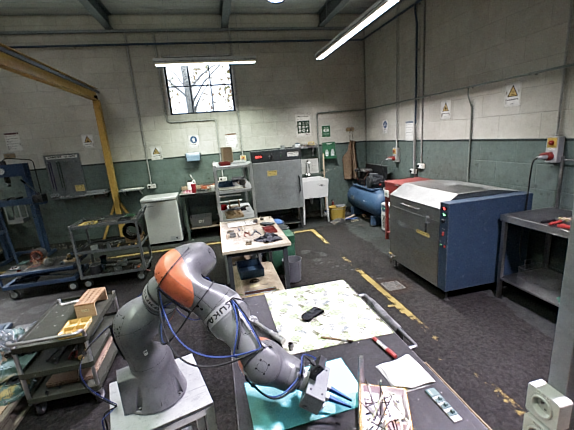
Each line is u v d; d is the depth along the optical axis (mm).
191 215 6300
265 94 6234
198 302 990
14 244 5852
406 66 5198
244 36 5930
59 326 2301
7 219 5383
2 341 2769
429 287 3548
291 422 1000
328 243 5228
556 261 3219
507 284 3477
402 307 3196
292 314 1612
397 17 5263
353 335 1407
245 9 5647
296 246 5205
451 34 4184
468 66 3982
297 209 6890
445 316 2988
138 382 1295
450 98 4348
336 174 6908
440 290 3465
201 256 1066
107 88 5636
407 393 1080
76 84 4759
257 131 6354
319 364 942
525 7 3195
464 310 3059
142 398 1294
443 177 4682
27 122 5487
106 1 4918
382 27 5728
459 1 3987
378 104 6203
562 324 681
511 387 2134
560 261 3180
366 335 1400
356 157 6848
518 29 3296
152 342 1339
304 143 6610
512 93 3451
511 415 1931
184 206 5815
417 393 1077
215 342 2872
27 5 4824
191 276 1003
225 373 2477
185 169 6216
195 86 6057
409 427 902
